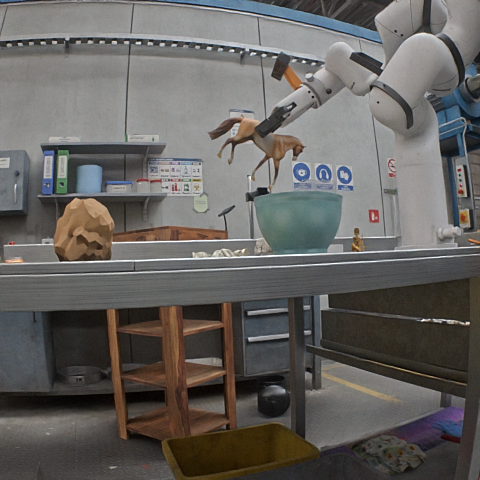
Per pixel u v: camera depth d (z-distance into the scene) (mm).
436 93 684
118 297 414
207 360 2923
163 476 1519
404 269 538
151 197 2854
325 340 1305
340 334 1230
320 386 2714
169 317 1743
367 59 903
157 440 1924
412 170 695
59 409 2323
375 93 672
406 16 733
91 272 407
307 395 2605
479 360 631
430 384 801
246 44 3241
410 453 1204
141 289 423
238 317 2653
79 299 400
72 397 2604
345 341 1203
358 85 887
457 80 649
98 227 547
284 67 940
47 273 392
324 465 880
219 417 2053
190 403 2557
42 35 2673
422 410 2033
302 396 1345
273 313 2665
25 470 1427
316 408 2327
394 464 1154
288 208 674
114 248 1221
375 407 2215
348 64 875
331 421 2083
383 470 1127
